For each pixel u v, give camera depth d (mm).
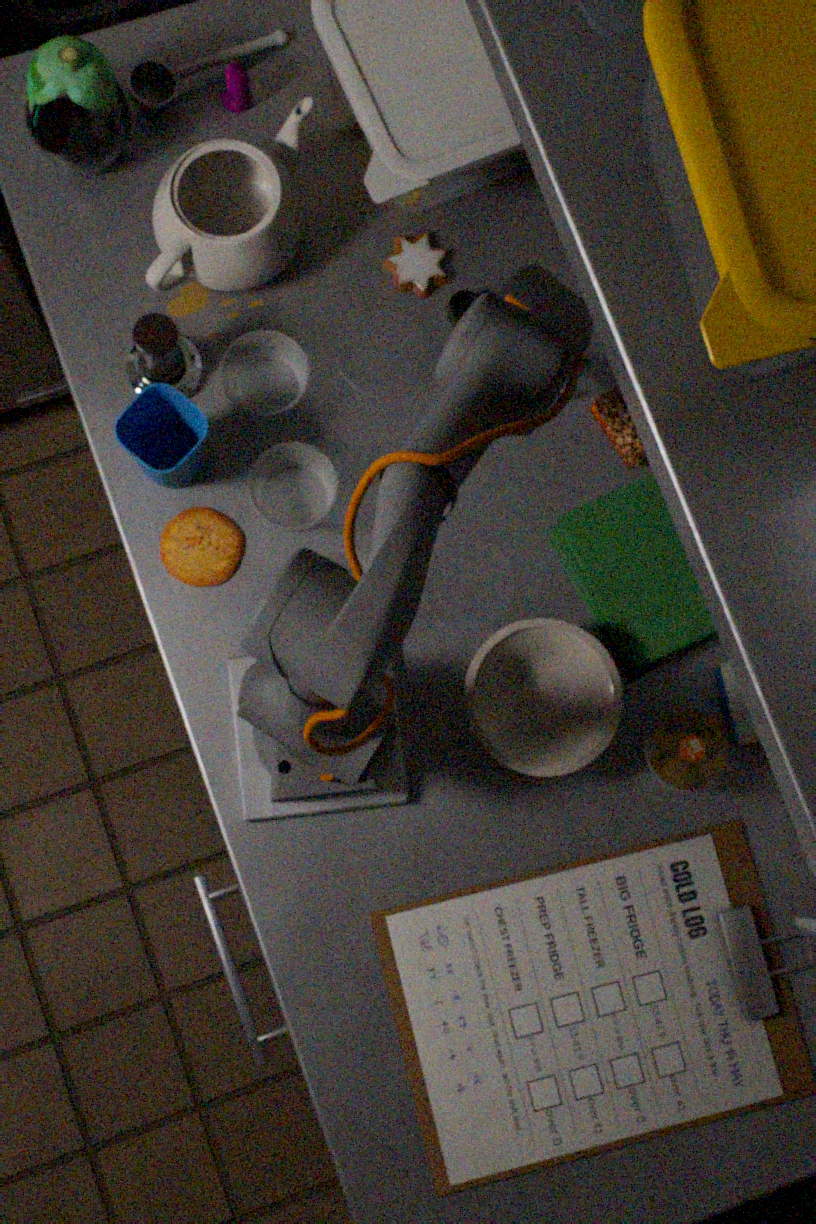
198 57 1448
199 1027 2159
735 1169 1296
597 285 855
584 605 1376
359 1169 1279
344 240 1424
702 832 1342
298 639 856
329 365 1402
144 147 1429
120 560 2270
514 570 1378
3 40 2406
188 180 1409
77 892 2182
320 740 1181
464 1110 1287
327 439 1389
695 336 853
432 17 1357
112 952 2170
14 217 1410
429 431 906
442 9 1359
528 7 883
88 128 1324
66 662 2239
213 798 1327
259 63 1451
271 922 1311
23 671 2233
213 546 1358
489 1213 1279
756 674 821
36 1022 2147
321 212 1428
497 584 1375
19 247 2014
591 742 1310
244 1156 2131
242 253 1340
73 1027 2150
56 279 1401
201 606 1356
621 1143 1291
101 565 2267
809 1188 1935
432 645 1361
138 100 1407
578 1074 1298
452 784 1340
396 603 856
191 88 1442
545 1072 1297
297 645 857
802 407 849
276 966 1304
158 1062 2147
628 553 1376
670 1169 1293
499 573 1376
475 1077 1292
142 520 1366
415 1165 1282
